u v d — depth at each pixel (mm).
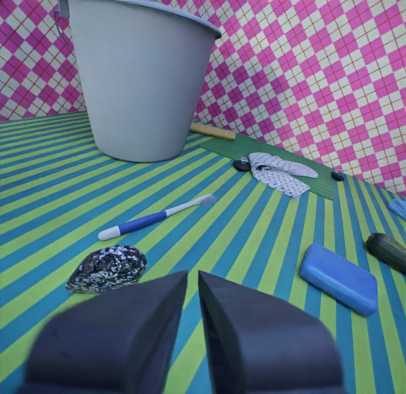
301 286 232
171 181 375
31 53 466
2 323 143
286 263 260
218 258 248
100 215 269
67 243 220
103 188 320
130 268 171
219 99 726
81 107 654
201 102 765
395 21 416
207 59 356
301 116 618
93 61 287
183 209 314
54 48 505
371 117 525
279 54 569
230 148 578
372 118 525
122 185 336
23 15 418
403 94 468
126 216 277
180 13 249
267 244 284
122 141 370
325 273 223
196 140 589
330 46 501
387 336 193
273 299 55
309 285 235
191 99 377
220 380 58
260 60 602
